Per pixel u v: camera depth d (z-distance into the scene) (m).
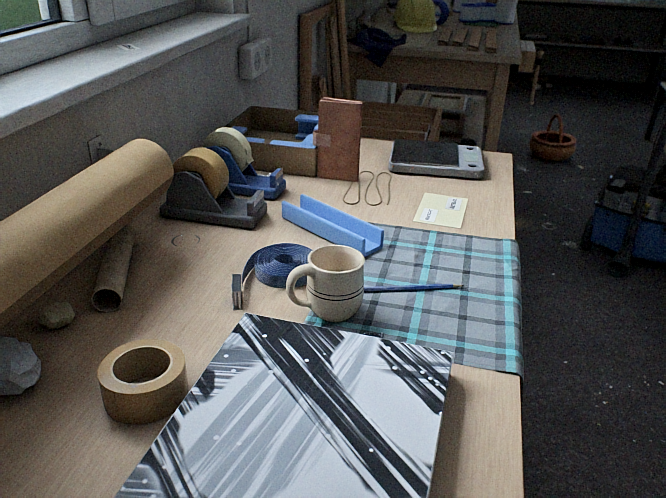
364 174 1.453
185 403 0.720
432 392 0.747
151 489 0.614
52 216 0.792
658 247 2.737
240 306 0.957
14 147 0.900
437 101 4.387
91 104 1.065
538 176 3.804
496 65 2.642
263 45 1.740
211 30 1.402
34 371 0.772
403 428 0.694
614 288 2.691
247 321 0.864
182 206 1.208
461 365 0.854
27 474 0.675
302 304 0.913
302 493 0.614
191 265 1.071
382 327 0.925
